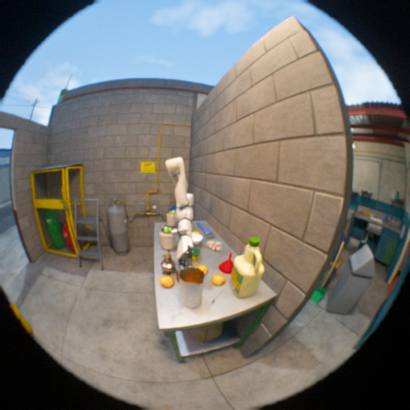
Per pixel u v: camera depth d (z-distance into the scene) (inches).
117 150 76.94
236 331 29.46
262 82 22.06
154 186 88.90
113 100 67.75
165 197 92.46
